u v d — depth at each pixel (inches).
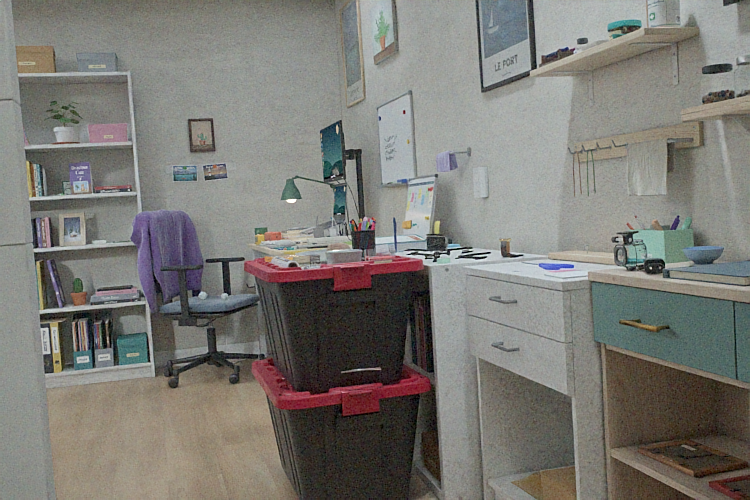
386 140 174.22
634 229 82.54
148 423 148.22
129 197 198.36
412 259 99.87
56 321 186.29
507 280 84.01
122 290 190.56
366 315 97.51
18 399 22.66
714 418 76.40
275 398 95.89
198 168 203.04
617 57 86.11
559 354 74.51
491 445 96.56
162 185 201.10
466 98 131.15
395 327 98.82
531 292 79.06
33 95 191.60
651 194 80.45
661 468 67.57
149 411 157.38
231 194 205.73
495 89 120.25
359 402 95.66
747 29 69.99
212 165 203.91
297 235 200.17
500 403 96.65
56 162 193.56
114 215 197.59
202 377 187.03
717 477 64.69
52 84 192.62
